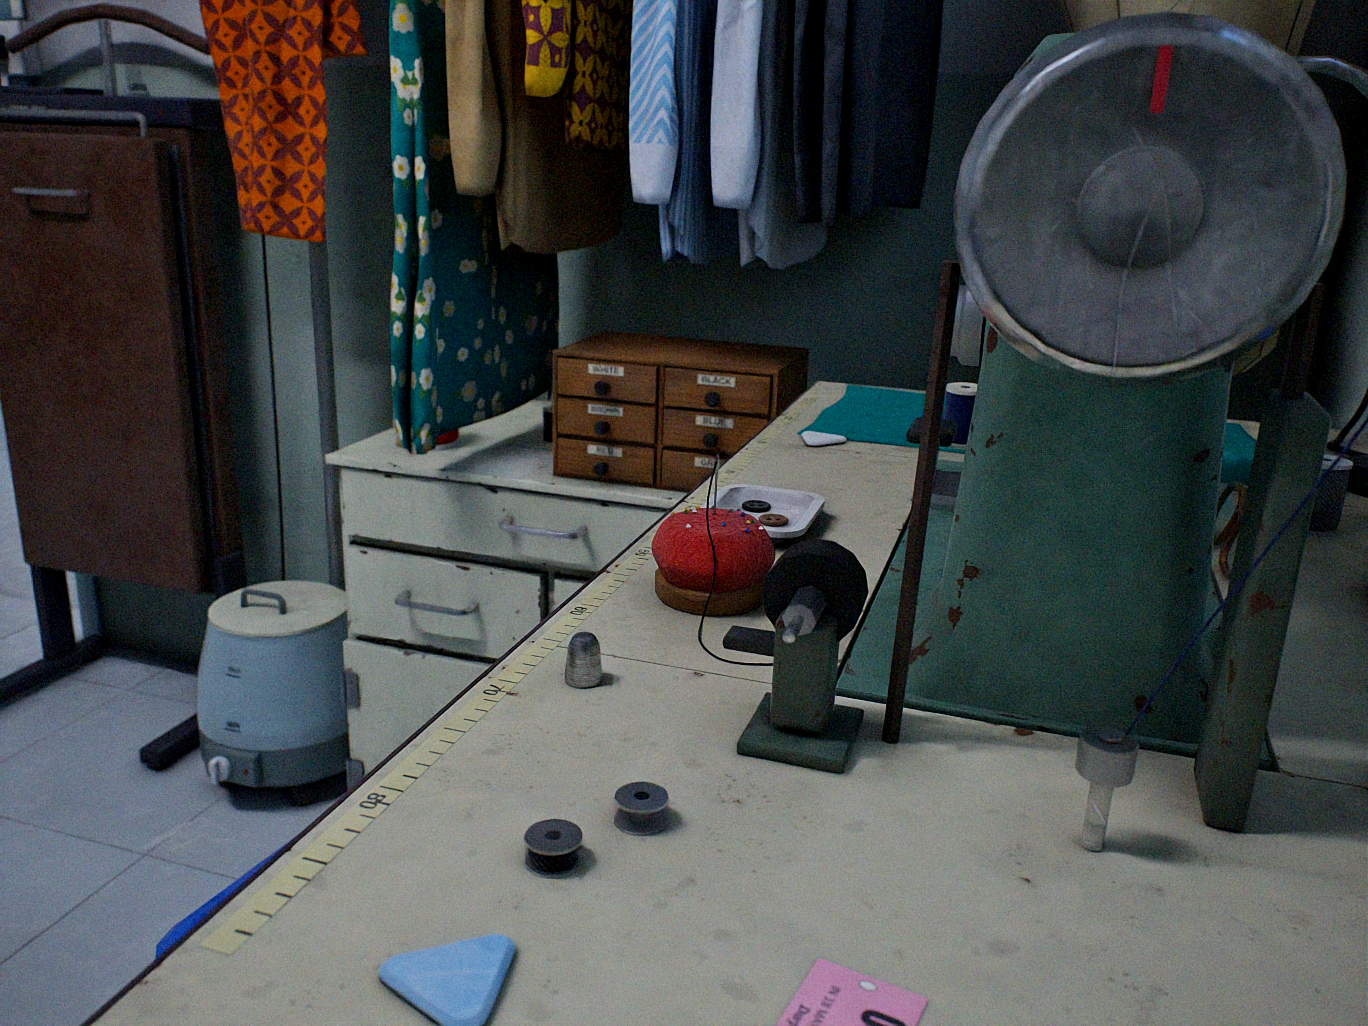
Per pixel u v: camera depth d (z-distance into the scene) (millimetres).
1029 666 510
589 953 358
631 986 344
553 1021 330
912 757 479
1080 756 409
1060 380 475
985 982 350
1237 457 971
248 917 368
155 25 1802
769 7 1129
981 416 497
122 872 1614
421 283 1311
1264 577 403
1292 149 357
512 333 1589
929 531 757
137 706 2077
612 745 481
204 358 1874
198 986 339
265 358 1998
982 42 1496
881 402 1139
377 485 1489
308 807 1783
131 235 1779
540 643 575
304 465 2035
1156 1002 344
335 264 1900
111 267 1808
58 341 1885
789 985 347
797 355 1403
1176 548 479
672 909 379
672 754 475
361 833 415
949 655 522
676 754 475
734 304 1702
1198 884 401
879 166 1364
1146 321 386
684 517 630
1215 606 646
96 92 1876
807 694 473
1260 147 361
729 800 443
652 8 1121
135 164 1740
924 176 1500
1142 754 487
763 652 478
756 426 1325
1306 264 365
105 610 2292
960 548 514
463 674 1527
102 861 1637
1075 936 372
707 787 452
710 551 604
